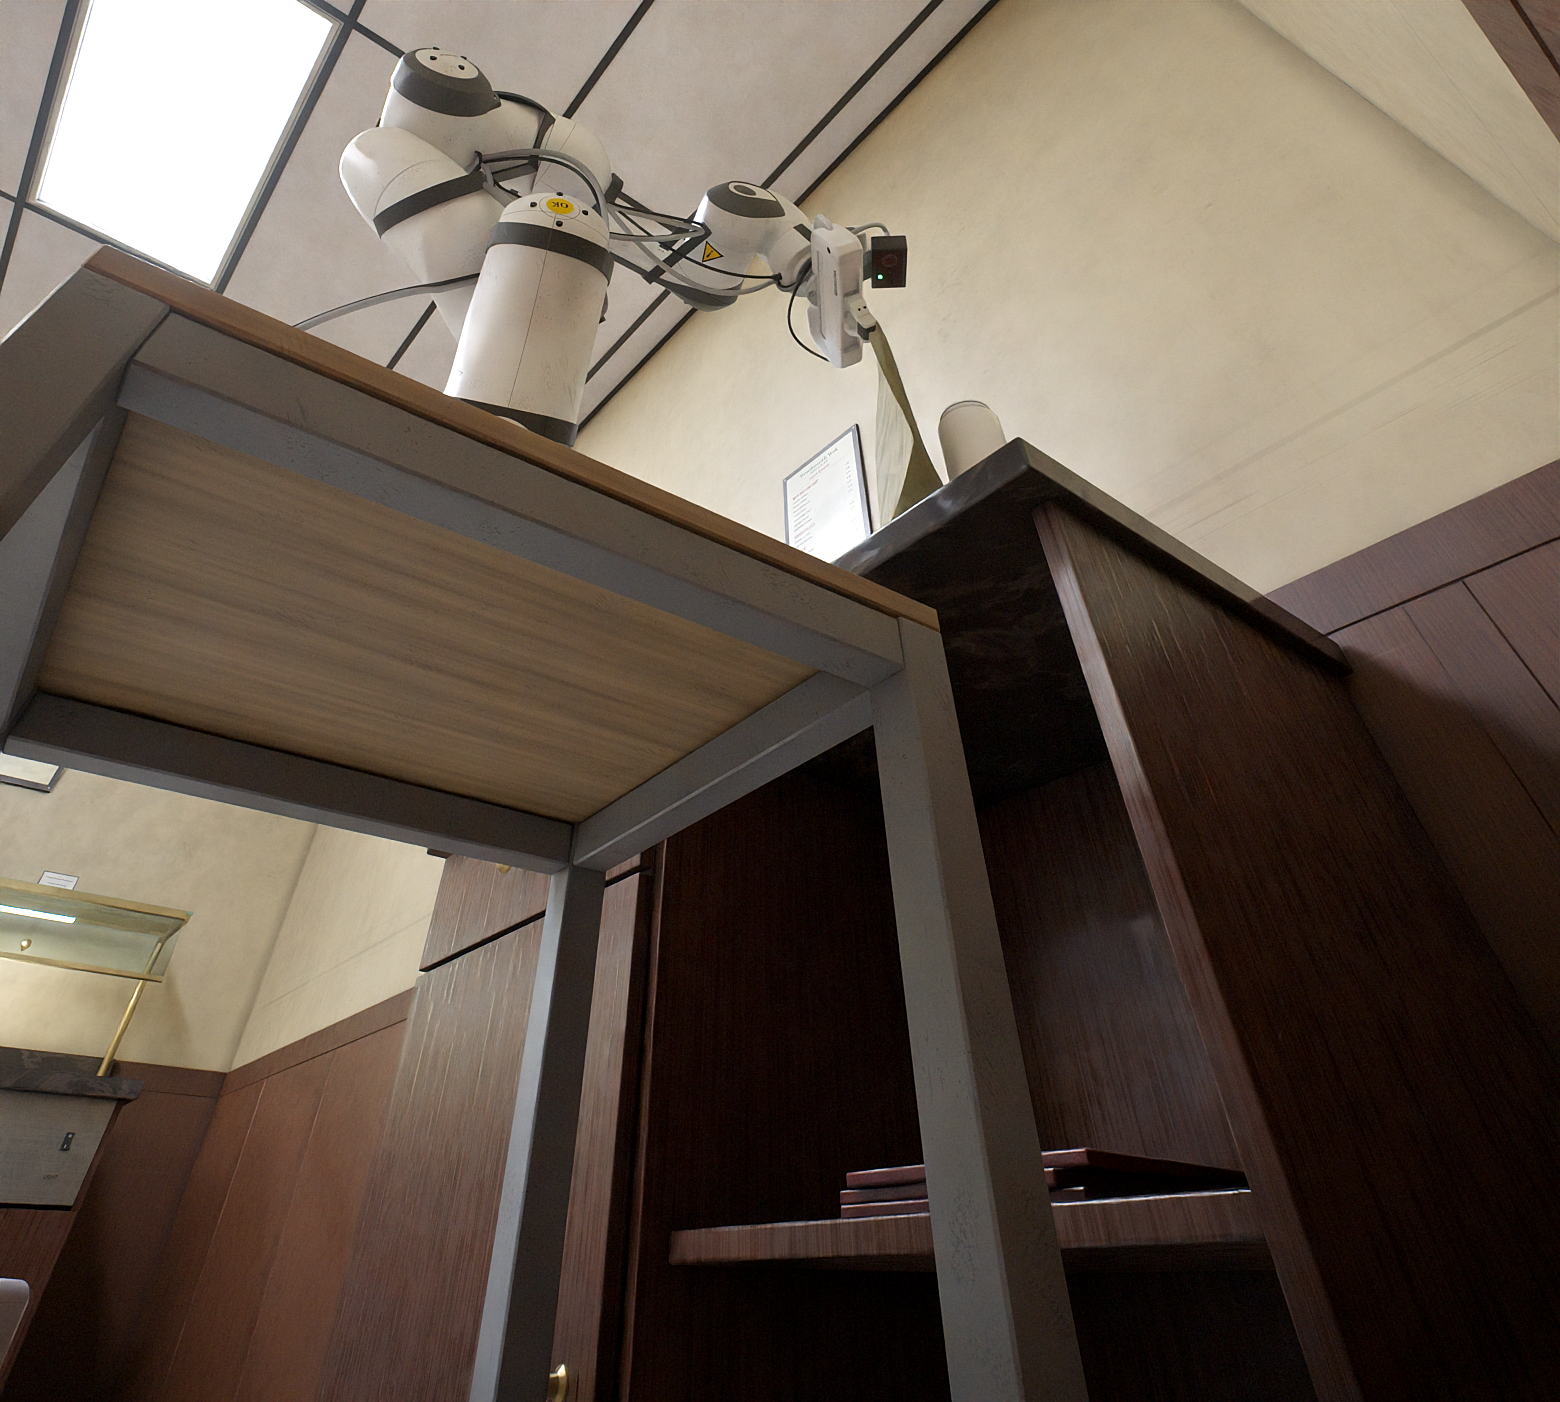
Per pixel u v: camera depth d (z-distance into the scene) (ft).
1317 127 4.017
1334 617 2.929
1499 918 2.270
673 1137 2.276
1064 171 5.422
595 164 3.430
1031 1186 1.042
